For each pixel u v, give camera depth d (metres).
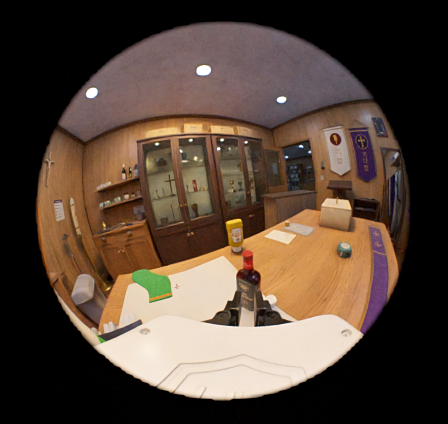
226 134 1.525
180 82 0.718
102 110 0.425
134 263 1.136
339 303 0.099
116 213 1.317
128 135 1.177
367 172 0.676
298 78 0.524
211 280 0.324
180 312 0.200
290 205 1.316
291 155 5.669
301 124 1.654
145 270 0.368
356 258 0.179
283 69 0.455
